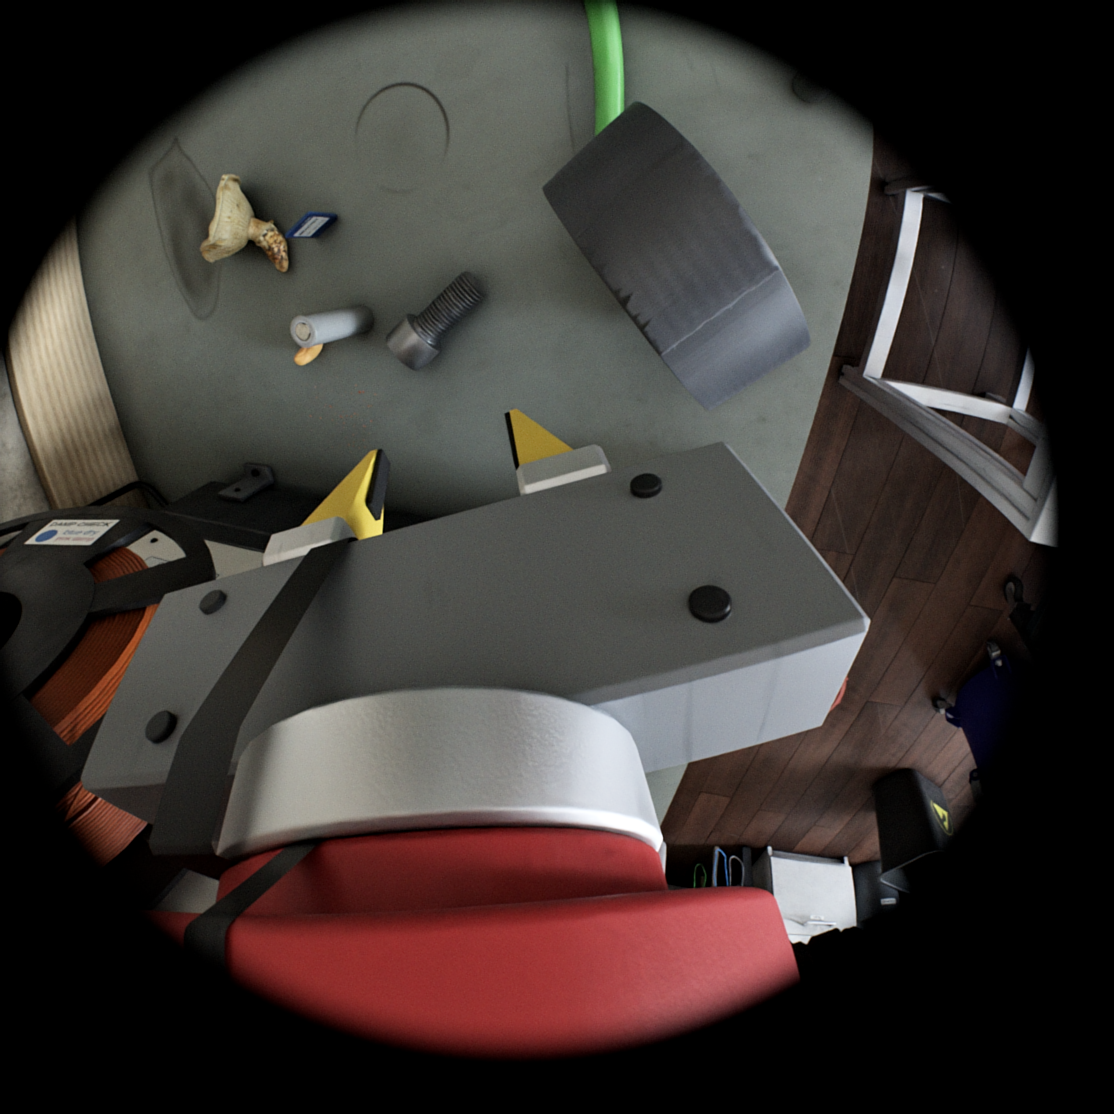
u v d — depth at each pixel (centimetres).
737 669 6.3
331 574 9.8
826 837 179.5
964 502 104.6
